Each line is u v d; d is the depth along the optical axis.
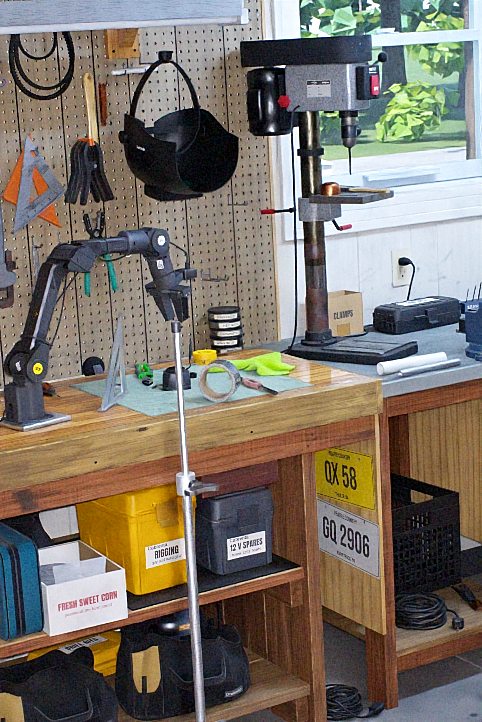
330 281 4.661
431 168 4.843
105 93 4.133
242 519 3.842
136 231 3.799
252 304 4.498
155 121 4.211
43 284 3.626
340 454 4.118
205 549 3.896
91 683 3.679
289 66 4.184
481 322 4.171
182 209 4.335
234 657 3.883
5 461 3.397
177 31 4.242
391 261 4.769
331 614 4.414
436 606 4.278
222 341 4.358
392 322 4.554
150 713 3.788
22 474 3.423
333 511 4.193
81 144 4.025
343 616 4.393
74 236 4.171
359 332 4.624
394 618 4.109
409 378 3.981
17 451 3.409
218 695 3.846
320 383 3.888
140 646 3.800
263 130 4.265
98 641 4.139
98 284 4.229
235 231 4.432
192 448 3.643
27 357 3.596
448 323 4.664
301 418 3.794
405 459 4.787
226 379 3.990
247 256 4.465
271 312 4.544
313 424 3.815
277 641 4.083
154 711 3.788
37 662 3.827
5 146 4.031
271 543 3.923
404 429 4.768
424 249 4.829
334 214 4.247
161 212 4.298
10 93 4.017
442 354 4.108
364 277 4.725
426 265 4.843
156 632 3.855
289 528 3.942
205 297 4.412
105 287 4.241
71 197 4.045
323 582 4.298
